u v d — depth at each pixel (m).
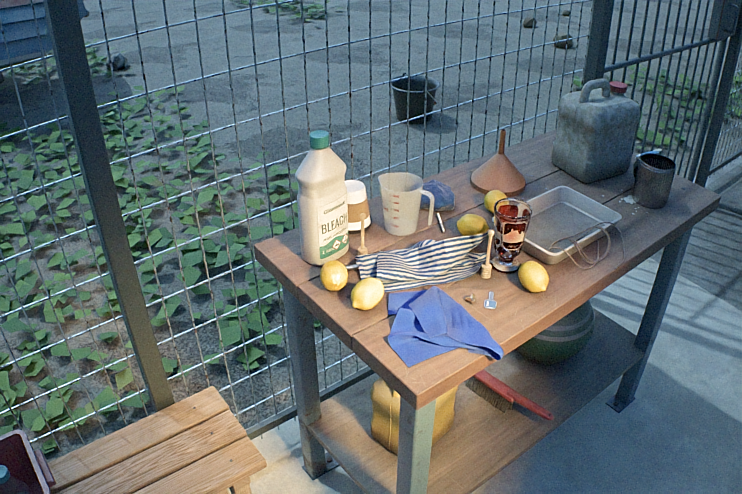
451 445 1.578
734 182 3.273
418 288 1.231
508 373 1.785
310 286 1.240
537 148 1.749
